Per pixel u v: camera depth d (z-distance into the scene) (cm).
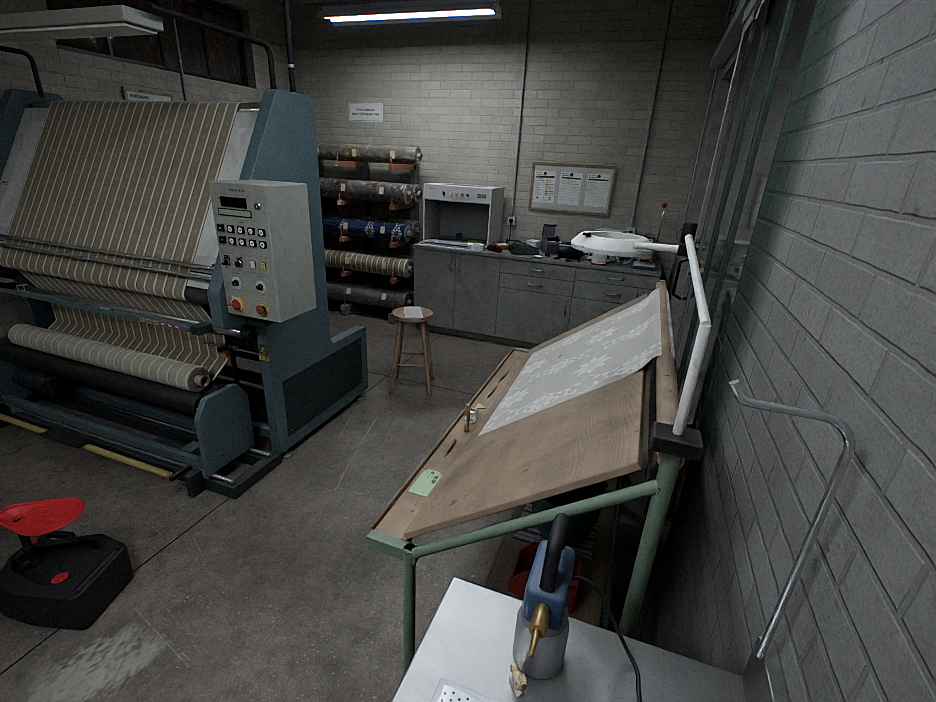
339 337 311.3
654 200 431.9
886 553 52.0
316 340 283.9
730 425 128.1
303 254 214.4
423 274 470.0
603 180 439.9
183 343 268.4
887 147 69.3
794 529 76.3
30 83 301.1
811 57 116.8
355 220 497.2
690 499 161.9
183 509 235.0
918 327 53.9
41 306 314.5
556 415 133.6
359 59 481.5
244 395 256.0
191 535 219.6
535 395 161.8
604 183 440.5
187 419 280.1
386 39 465.3
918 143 61.1
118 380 252.2
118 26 173.3
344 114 507.6
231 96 442.3
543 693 75.7
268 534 222.6
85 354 260.5
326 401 304.8
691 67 388.2
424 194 457.3
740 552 100.3
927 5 65.3
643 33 391.5
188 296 226.7
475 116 461.2
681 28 381.6
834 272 79.7
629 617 97.3
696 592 130.3
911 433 51.6
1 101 281.3
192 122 244.2
